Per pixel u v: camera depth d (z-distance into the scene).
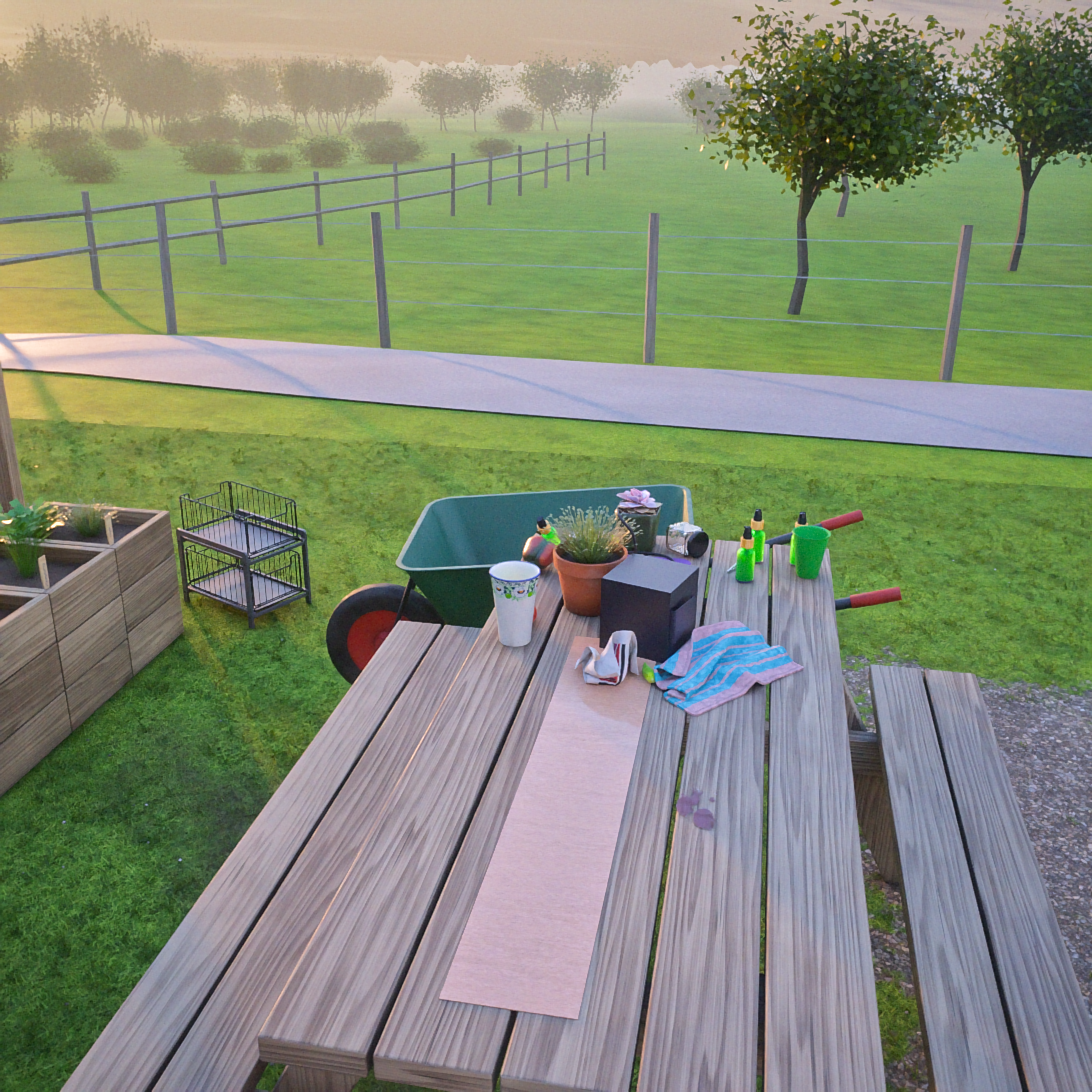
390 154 37.950
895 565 4.603
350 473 5.577
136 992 1.787
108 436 6.172
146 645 3.729
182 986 1.800
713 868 1.613
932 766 2.410
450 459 5.854
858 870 1.612
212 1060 1.664
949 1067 1.666
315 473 5.619
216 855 2.825
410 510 5.142
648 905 1.539
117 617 3.541
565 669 2.159
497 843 1.660
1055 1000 1.791
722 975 1.418
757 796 1.779
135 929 2.574
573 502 3.577
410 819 1.712
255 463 5.758
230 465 5.724
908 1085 2.192
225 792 3.077
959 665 3.804
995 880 2.063
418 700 2.648
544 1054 1.299
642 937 1.480
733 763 1.866
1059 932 1.936
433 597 3.163
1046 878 2.775
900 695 2.693
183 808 2.982
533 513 3.592
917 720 2.586
